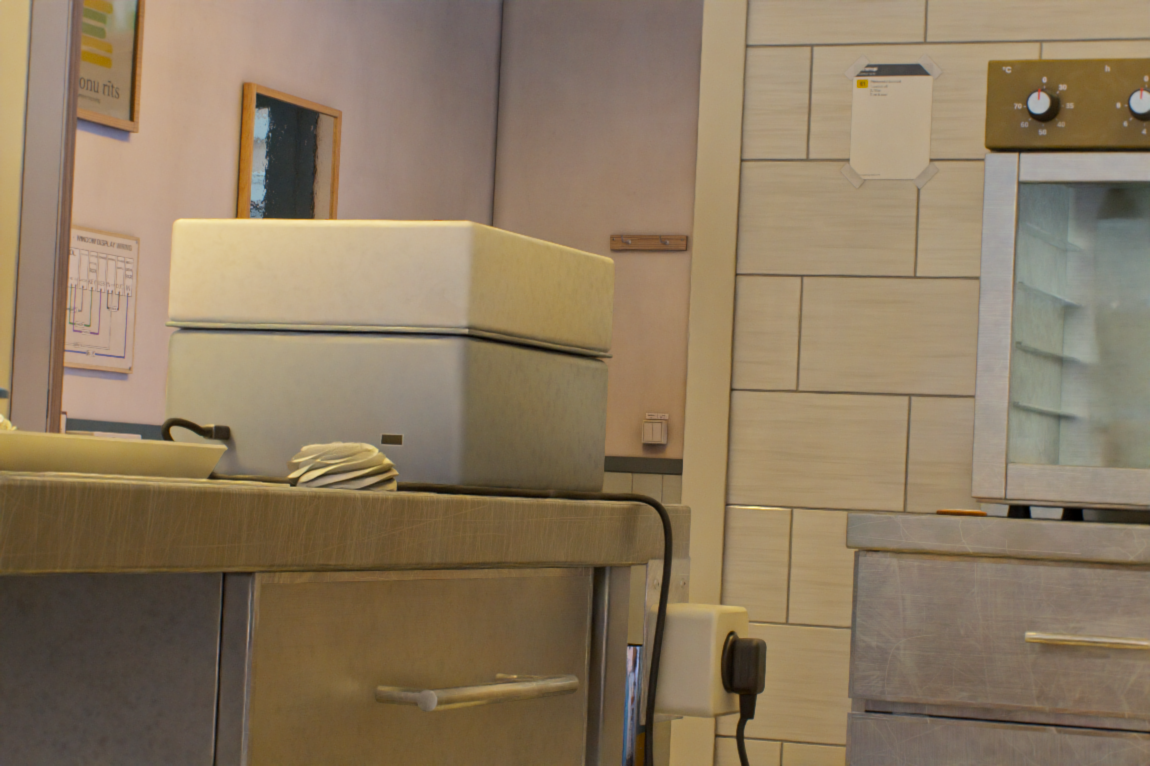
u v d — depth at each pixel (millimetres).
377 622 1506
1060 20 3531
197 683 1387
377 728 1510
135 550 1215
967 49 3574
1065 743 2910
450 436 1617
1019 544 2908
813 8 3653
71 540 1168
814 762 3600
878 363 3596
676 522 1848
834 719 3594
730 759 3643
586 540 1702
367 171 7737
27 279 4110
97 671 1408
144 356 6669
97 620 1410
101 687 1407
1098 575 2906
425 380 1625
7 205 4090
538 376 1715
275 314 1664
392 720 1527
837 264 3623
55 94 4165
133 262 6586
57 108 4171
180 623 1392
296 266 1660
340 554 1397
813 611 3611
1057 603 2921
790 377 3639
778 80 3666
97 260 6440
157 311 6719
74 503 1169
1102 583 2904
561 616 1747
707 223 3685
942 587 2967
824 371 3622
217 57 6950
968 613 2955
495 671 1655
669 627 1800
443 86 8179
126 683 1402
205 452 1432
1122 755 2887
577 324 1771
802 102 3652
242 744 1376
